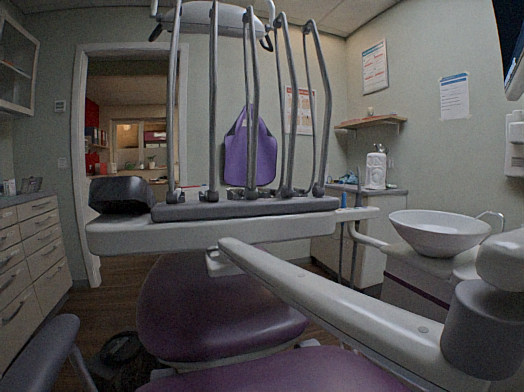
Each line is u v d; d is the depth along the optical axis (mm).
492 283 105
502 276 97
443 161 1376
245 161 1994
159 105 4783
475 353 99
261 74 1962
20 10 1066
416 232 459
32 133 1378
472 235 394
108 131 4480
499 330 90
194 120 1838
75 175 1554
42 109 1379
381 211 1619
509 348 86
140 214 472
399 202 1675
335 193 1926
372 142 2021
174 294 607
